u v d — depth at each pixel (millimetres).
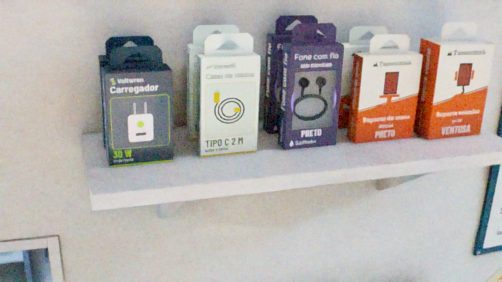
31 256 3437
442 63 740
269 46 742
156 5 724
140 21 725
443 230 1011
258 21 773
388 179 890
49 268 3332
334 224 929
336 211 921
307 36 742
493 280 1100
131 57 688
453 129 783
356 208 932
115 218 807
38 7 681
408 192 955
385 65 727
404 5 833
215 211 853
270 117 766
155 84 640
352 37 774
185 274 874
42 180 755
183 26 744
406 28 847
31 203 761
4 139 721
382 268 996
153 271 855
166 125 660
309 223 913
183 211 836
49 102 724
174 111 780
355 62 732
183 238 852
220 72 664
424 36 862
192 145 727
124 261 834
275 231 898
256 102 692
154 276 859
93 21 707
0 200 746
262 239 896
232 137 697
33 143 735
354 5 809
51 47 702
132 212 812
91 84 733
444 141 774
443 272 1048
